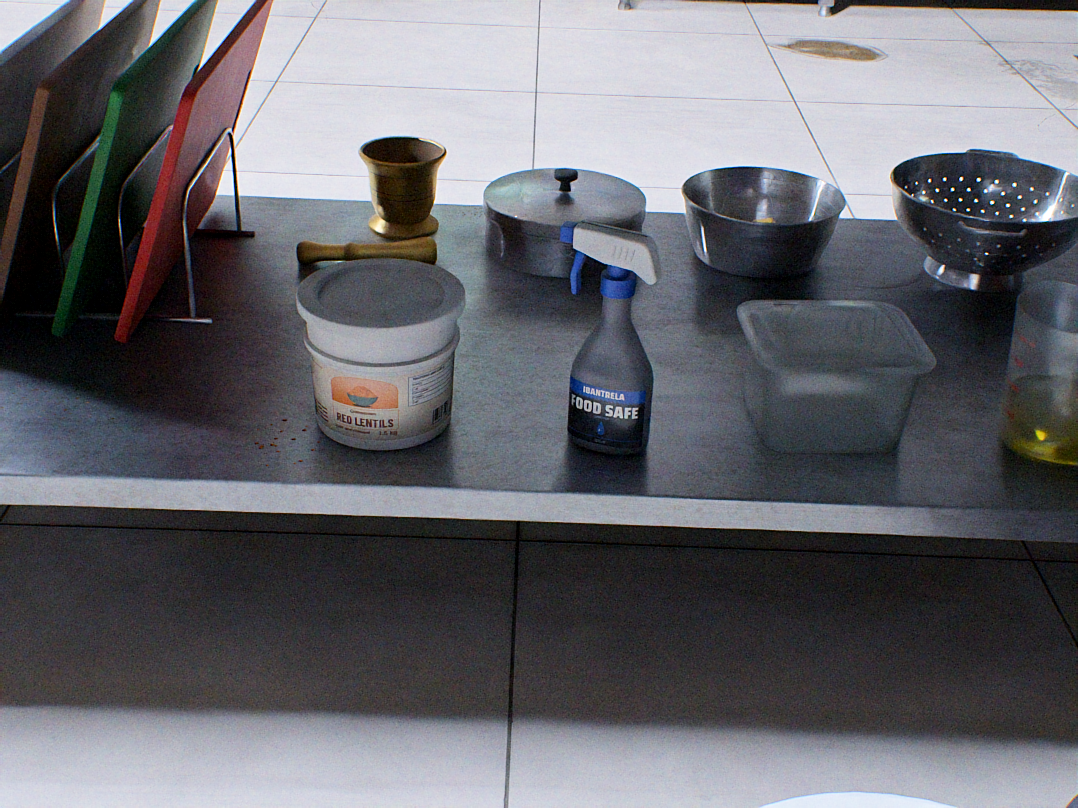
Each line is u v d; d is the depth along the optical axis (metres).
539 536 1.617
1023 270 1.710
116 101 1.381
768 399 1.469
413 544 1.594
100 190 1.427
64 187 1.585
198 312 1.605
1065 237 1.658
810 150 2.893
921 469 1.354
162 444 1.345
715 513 1.304
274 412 1.407
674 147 2.882
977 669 1.437
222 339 1.547
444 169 2.714
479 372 1.499
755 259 1.720
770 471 1.341
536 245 1.712
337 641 1.438
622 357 1.310
